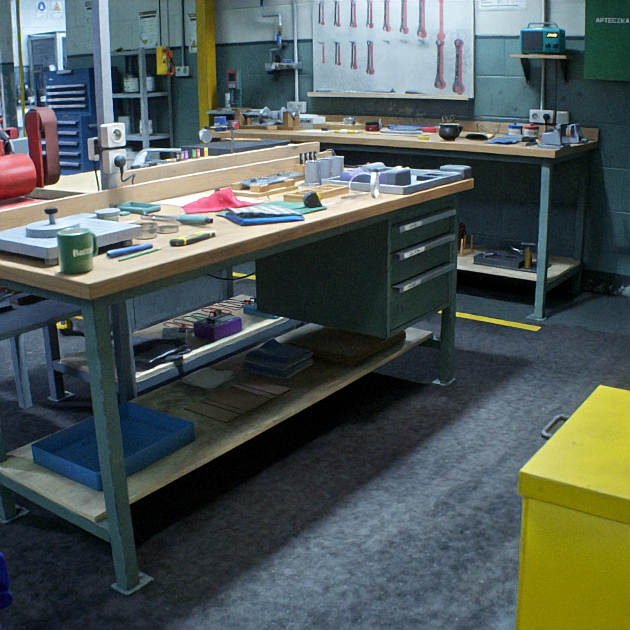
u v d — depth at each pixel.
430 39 4.894
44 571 2.124
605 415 1.587
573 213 4.649
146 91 6.122
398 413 3.115
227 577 2.112
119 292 1.866
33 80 10.177
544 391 3.275
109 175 2.612
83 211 2.523
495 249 4.893
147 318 2.991
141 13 6.332
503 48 4.643
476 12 4.682
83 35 6.818
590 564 1.351
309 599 2.014
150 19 6.288
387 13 5.021
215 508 2.461
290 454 2.806
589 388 3.287
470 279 4.993
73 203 2.486
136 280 1.843
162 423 2.543
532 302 4.496
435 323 4.171
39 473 2.264
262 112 5.242
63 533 2.315
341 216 2.469
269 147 3.545
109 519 1.996
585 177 4.451
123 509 1.984
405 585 2.060
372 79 5.217
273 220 2.315
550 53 4.368
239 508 2.460
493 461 2.710
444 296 3.233
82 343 3.971
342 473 2.666
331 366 3.062
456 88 4.877
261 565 2.165
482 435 2.906
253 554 2.217
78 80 6.461
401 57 5.048
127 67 6.545
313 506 2.465
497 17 4.611
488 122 4.800
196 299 3.188
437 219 3.015
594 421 1.563
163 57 5.397
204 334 3.389
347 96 5.281
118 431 1.932
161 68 5.411
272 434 2.962
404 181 2.861
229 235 2.180
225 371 2.981
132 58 6.519
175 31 6.162
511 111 4.720
